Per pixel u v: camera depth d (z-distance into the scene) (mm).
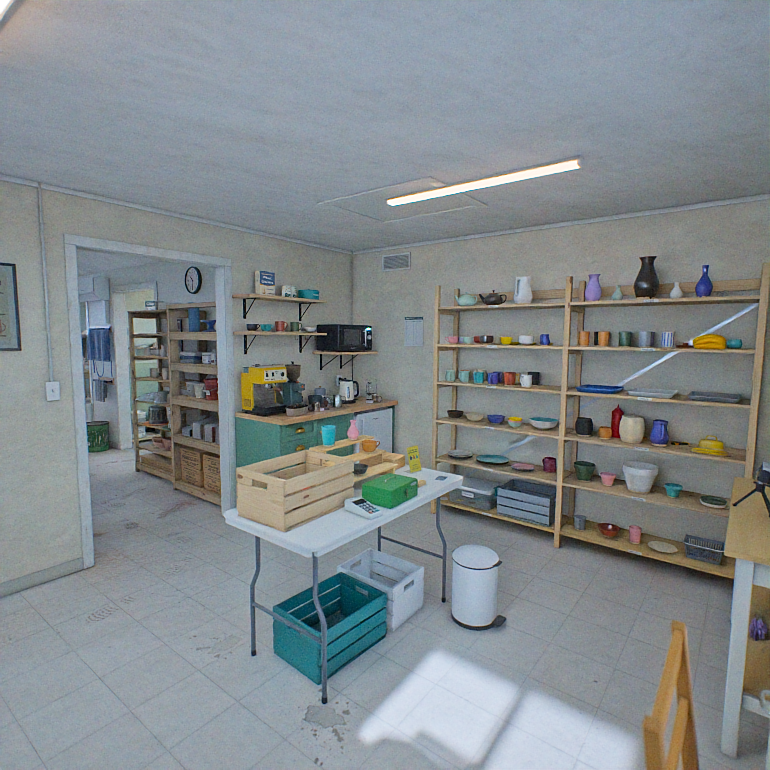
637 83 1653
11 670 2181
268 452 3722
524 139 2128
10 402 2757
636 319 3391
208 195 3021
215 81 1663
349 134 2090
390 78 1634
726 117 1901
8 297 2705
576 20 1328
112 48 1476
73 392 3001
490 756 1754
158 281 5403
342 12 1303
